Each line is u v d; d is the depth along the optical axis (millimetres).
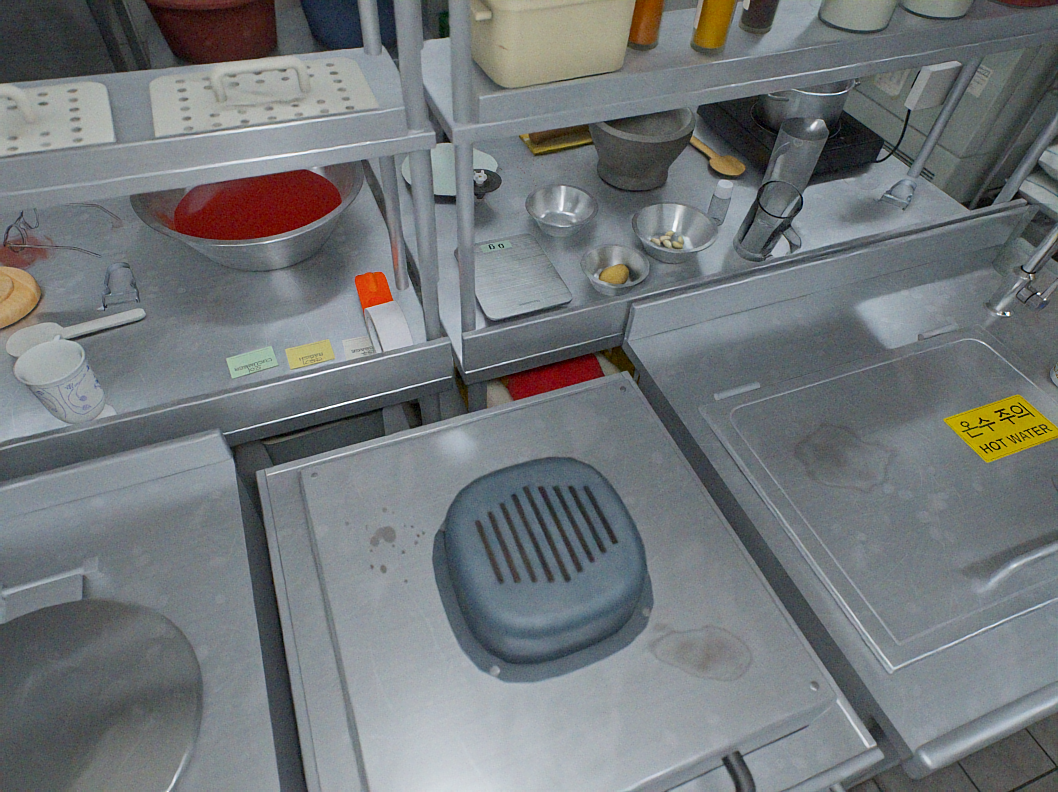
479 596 698
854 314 1280
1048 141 1321
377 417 1702
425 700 712
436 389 1146
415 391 1130
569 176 1551
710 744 697
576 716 708
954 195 2927
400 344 1073
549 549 731
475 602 699
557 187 1434
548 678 728
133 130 798
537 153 1602
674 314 1200
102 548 910
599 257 1318
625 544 741
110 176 731
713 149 1654
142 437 985
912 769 797
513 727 699
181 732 753
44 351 967
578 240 1396
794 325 1254
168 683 784
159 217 1237
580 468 804
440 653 744
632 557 731
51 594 850
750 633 774
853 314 1280
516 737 693
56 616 830
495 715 705
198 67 907
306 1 2715
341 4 2659
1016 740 1615
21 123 779
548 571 713
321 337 1183
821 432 1070
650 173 1484
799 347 1216
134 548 912
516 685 725
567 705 715
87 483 940
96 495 962
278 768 768
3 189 704
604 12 870
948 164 2809
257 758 756
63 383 932
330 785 751
